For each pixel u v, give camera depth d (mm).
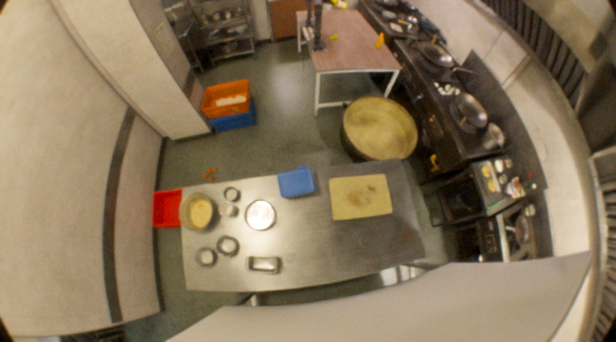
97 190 1059
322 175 1194
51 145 555
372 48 1908
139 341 1208
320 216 1099
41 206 416
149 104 1562
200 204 1106
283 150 2274
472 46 1515
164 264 1717
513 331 162
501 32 953
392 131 2121
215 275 952
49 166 534
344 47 1893
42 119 438
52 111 533
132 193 1555
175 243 1827
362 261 996
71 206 727
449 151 1487
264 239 1046
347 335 519
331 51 1856
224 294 1645
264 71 2809
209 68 2903
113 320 728
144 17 824
